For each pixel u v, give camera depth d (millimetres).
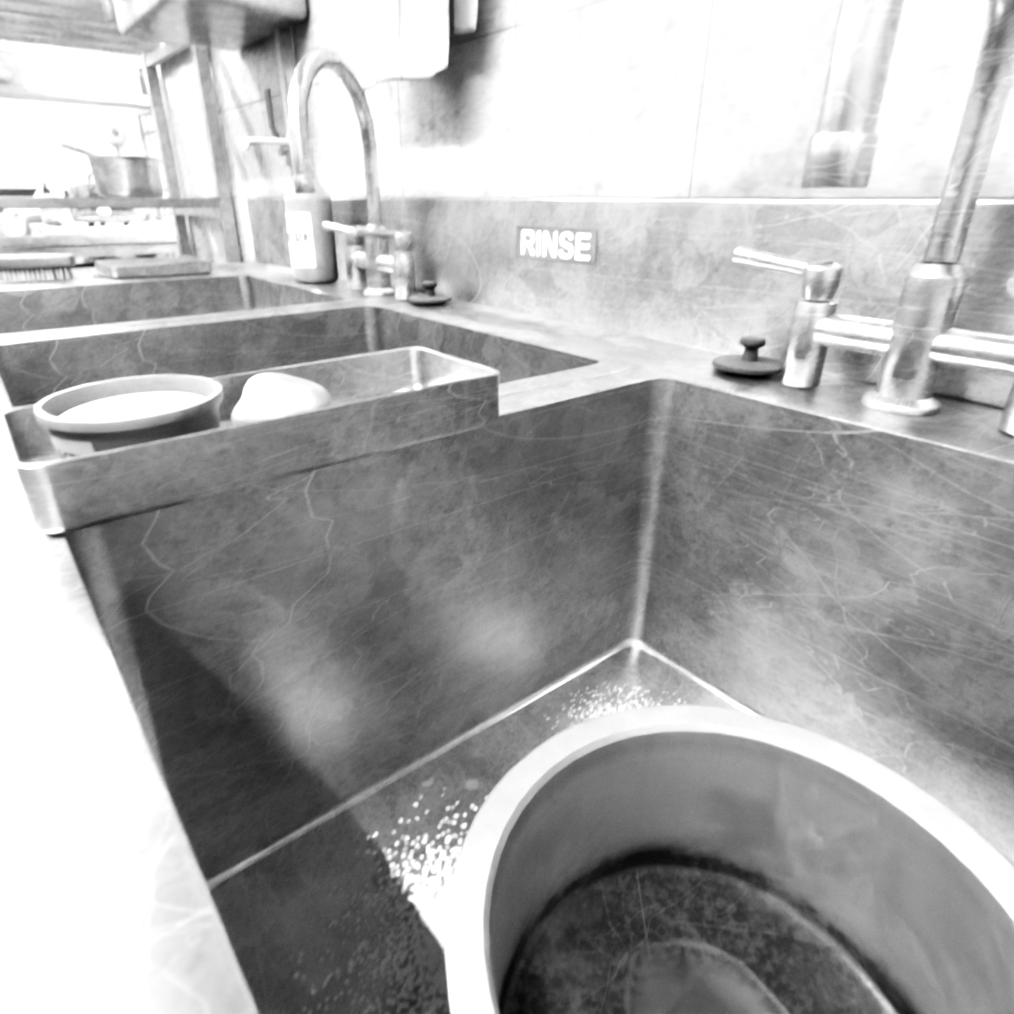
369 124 988
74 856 162
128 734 199
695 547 625
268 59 1382
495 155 922
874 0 245
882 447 465
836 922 423
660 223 708
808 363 555
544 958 419
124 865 160
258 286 1345
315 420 373
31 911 151
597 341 748
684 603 656
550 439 535
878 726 526
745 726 420
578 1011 392
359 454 400
